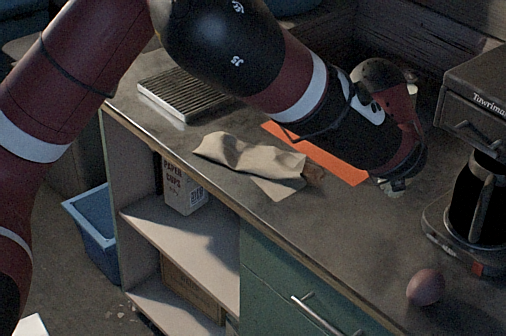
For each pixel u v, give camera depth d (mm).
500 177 1222
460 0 1565
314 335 1421
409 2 1670
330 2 1736
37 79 771
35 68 772
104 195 2359
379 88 1004
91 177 2423
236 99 1673
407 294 1188
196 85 1683
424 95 1731
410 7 1672
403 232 1358
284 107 729
